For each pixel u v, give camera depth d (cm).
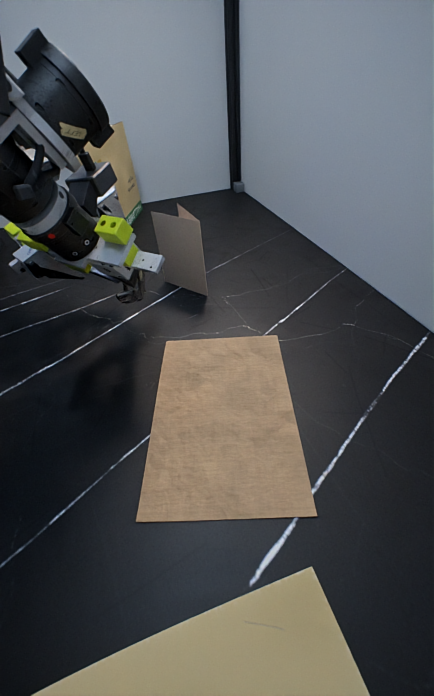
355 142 50.5
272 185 81.5
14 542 29.1
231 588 25.3
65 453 35.4
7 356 48.6
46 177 26.4
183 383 41.8
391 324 47.8
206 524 29.0
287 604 23.9
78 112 25.2
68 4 69.1
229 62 80.6
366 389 39.0
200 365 44.0
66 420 38.8
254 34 71.4
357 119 48.9
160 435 36.1
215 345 46.8
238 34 77.8
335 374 41.2
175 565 26.8
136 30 74.2
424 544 26.7
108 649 23.4
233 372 42.6
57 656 23.4
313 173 63.2
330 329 47.9
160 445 35.1
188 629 23.3
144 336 49.7
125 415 38.7
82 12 70.3
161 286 60.6
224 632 23.0
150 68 78.9
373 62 44.0
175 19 75.0
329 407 37.5
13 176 23.9
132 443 35.8
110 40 73.9
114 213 46.8
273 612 23.6
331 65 51.4
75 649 23.6
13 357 48.3
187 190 100.7
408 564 25.8
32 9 68.2
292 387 40.1
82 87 24.4
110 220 31.5
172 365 44.3
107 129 28.6
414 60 38.8
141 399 40.4
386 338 45.6
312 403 38.1
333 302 52.9
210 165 97.8
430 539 26.9
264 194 87.4
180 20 75.3
